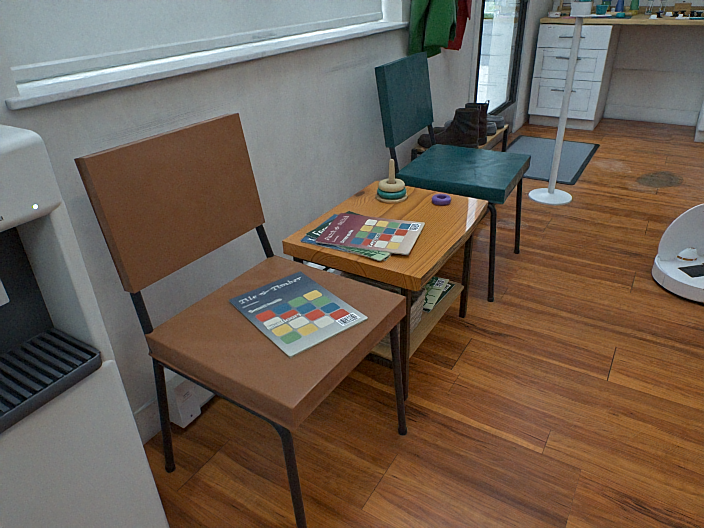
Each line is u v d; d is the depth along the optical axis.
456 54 2.736
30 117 1.002
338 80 1.862
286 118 1.663
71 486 0.836
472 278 2.164
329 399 1.574
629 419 1.468
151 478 0.992
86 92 1.063
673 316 1.889
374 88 2.092
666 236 2.033
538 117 4.217
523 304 1.986
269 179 1.661
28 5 1.030
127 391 1.365
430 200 1.732
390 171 1.707
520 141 3.832
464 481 1.307
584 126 4.064
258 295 1.239
